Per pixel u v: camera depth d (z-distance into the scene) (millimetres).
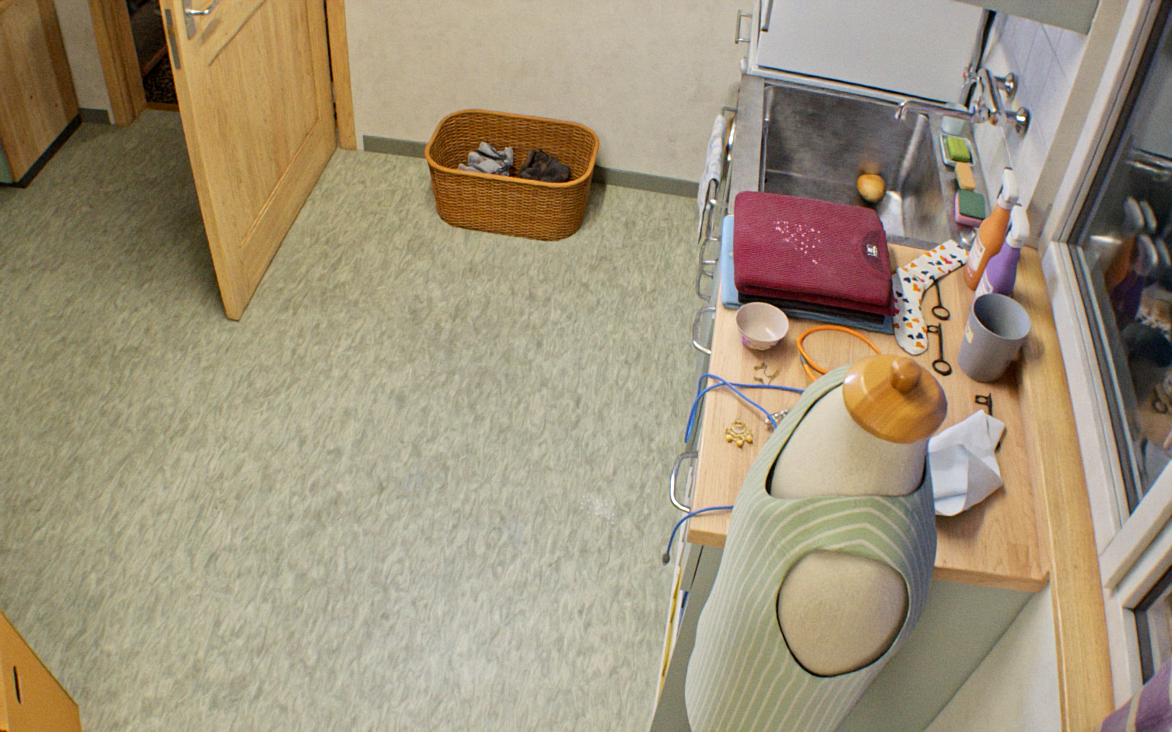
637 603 2458
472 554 2530
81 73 3624
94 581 2374
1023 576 1498
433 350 3009
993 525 1566
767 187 2589
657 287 3251
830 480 997
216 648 2285
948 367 1813
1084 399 1561
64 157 3627
